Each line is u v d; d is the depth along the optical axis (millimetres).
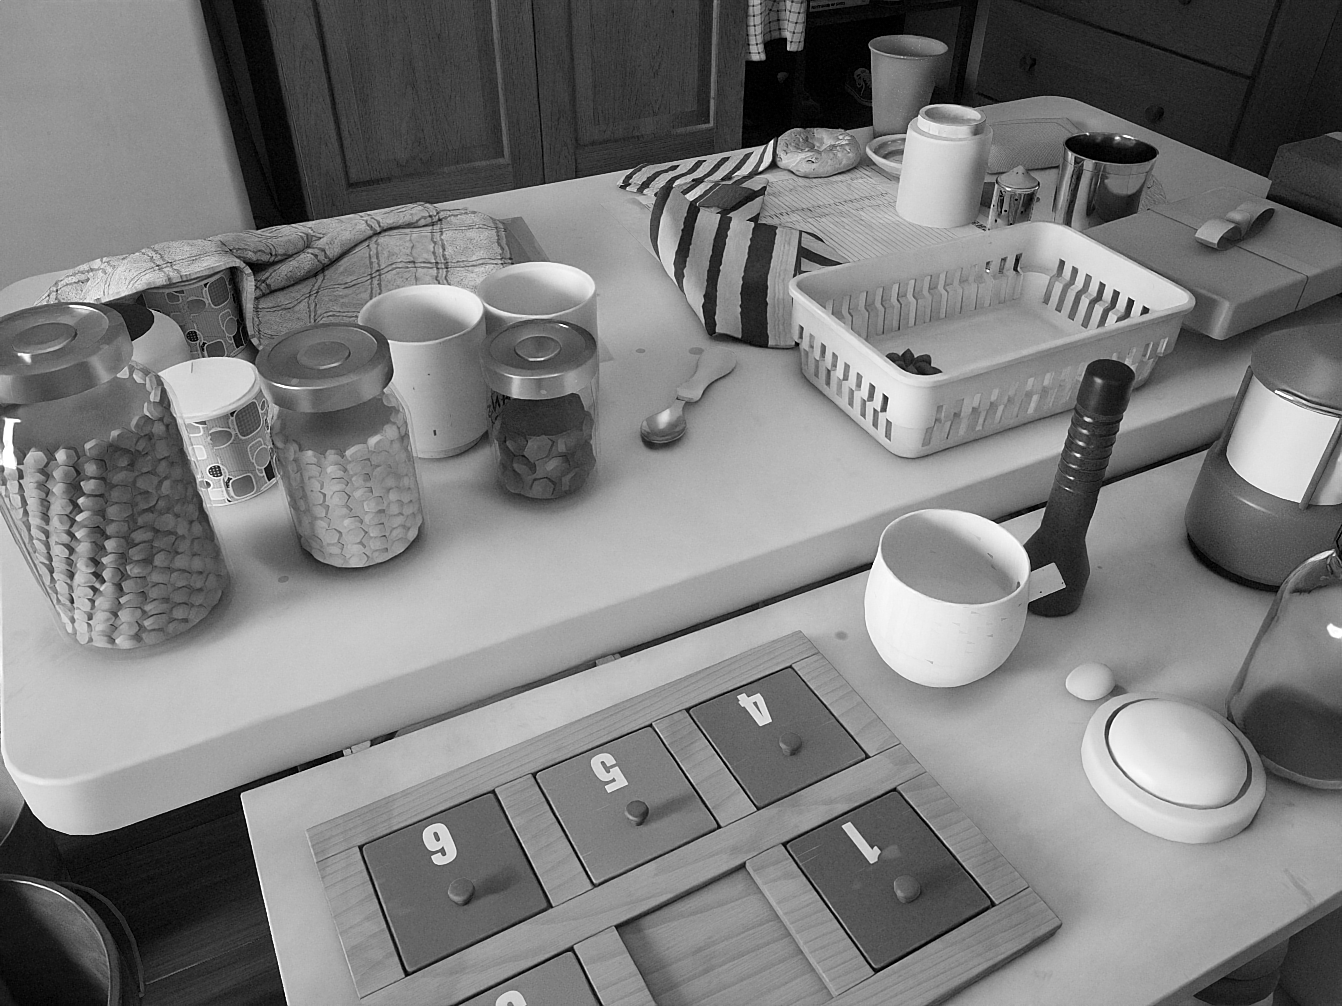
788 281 919
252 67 2334
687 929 506
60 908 902
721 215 1010
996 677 637
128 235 1939
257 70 2269
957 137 997
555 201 1089
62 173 1837
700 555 661
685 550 665
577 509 696
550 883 519
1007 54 2532
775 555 672
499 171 2219
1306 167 926
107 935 858
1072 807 566
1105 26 2265
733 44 2297
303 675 581
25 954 958
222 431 666
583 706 618
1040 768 585
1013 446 755
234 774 570
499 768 572
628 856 530
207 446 667
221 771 565
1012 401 747
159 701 566
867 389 731
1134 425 777
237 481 690
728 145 2430
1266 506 662
